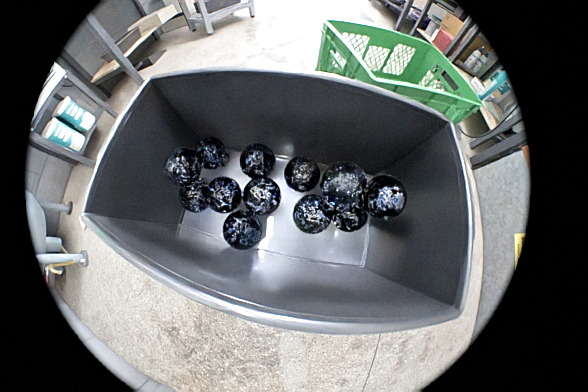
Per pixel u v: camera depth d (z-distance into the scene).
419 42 0.365
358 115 0.223
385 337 0.281
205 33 0.845
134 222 0.231
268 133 0.343
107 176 0.176
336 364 0.267
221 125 0.348
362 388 0.215
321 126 0.276
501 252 0.219
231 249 0.302
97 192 0.159
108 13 0.394
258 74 0.194
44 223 0.224
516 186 0.195
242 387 0.244
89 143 0.581
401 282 0.202
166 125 0.294
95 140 0.580
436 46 0.530
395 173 0.309
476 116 0.539
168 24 0.930
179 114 0.327
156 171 0.292
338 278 0.230
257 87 0.218
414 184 0.235
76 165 0.539
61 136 0.308
